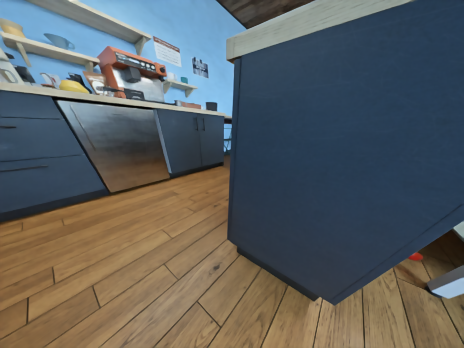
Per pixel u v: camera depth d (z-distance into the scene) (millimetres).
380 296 505
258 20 1966
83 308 448
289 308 464
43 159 804
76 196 1022
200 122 1495
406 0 148
